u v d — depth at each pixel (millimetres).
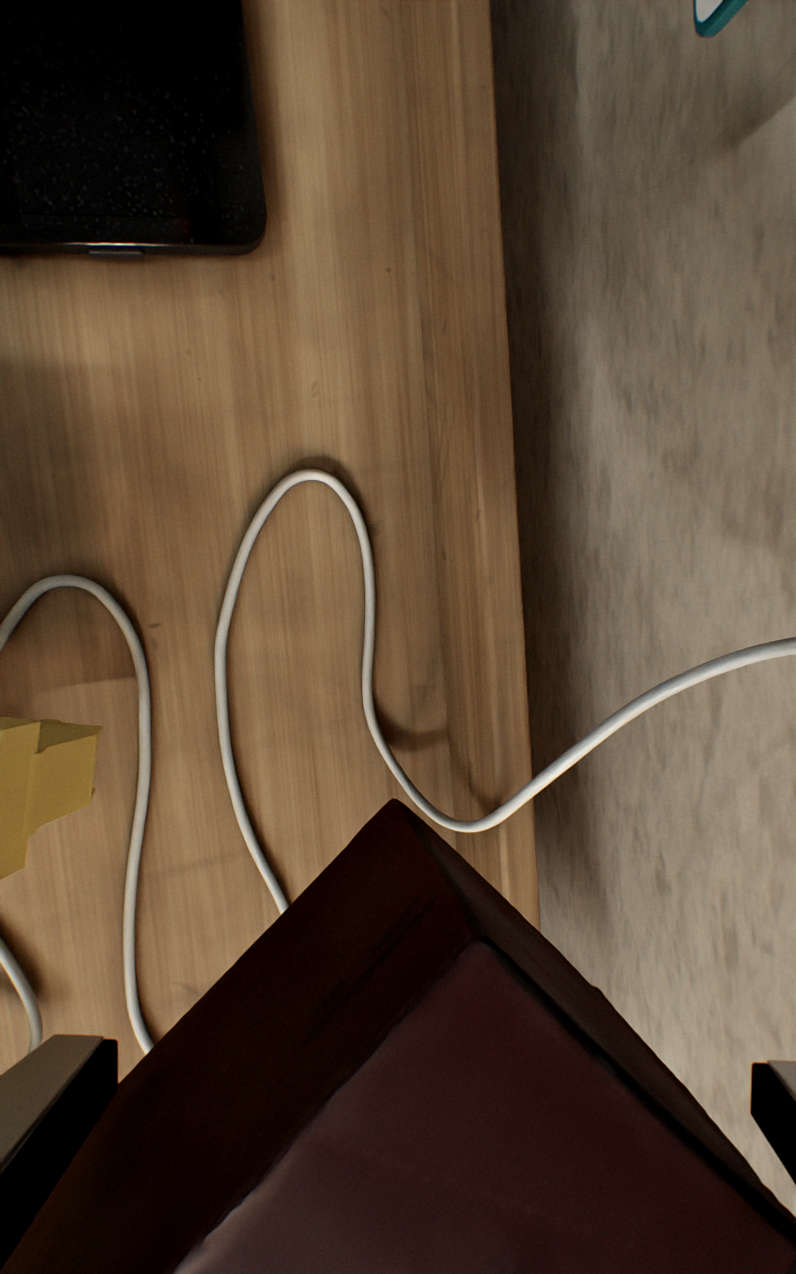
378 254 220
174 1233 61
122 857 214
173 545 210
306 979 81
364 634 227
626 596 222
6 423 196
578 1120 62
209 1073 81
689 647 194
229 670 218
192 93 193
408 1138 60
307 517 221
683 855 207
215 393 210
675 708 203
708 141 169
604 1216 63
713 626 184
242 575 217
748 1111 190
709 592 184
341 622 226
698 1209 64
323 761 228
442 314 203
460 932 63
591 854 262
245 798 222
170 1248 59
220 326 209
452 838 243
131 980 214
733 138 161
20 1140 68
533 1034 62
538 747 299
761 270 157
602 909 258
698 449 183
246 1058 77
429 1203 60
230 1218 57
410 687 234
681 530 193
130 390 204
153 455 207
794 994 169
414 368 226
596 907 262
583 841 267
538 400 268
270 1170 57
